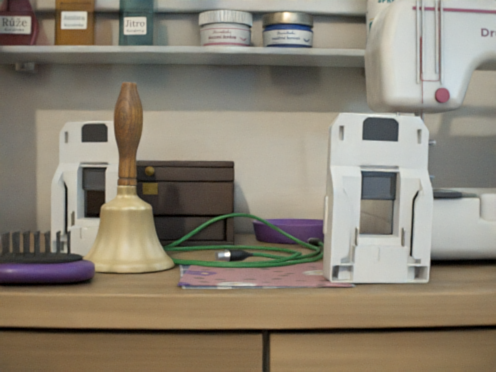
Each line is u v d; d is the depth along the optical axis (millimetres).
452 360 584
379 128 622
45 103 1012
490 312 573
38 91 1011
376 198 628
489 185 1050
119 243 666
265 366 595
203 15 940
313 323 566
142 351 570
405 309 569
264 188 1032
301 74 1030
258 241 925
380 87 740
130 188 685
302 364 577
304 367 577
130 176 685
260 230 914
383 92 736
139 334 570
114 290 572
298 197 1035
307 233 894
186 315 560
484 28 731
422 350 582
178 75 1021
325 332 579
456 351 584
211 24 936
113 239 668
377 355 580
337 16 1031
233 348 574
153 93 1020
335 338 578
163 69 1020
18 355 565
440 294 571
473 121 1045
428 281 624
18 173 1013
